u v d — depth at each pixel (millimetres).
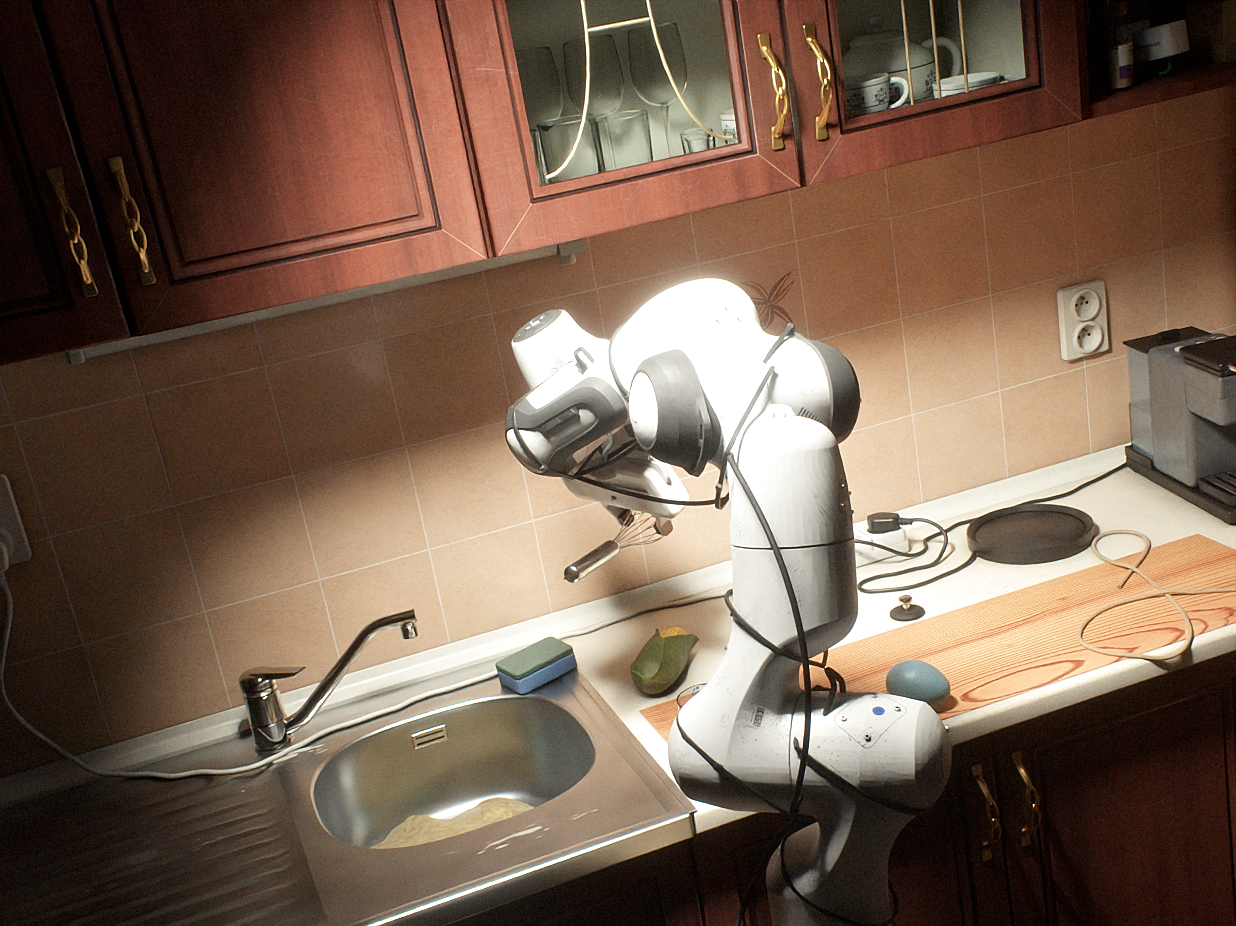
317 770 2081
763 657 1409
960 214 2422
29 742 2143
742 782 1427
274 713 2137
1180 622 2070
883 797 1394
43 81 1662
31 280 1711
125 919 1828
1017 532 2390
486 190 1846
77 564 2104
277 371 2128
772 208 2313
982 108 2039
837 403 1487
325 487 2190
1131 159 2501
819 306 2380
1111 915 2130
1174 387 2388
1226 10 2228
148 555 2132
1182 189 2547
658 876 1863
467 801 2217
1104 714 2032
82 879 1927
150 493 2112
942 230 2418
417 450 2222
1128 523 2397
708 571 2422
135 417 2081
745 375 1456
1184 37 2205
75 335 1734
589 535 2345
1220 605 2098
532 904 1814
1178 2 2451
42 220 1698
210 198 1751
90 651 2139
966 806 1994
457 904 1750
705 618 2317
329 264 1806
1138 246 2546
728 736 1428
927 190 2392
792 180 1974
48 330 1723
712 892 1895
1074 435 2598
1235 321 2649
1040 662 2027
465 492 2262
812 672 2099
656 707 2077
